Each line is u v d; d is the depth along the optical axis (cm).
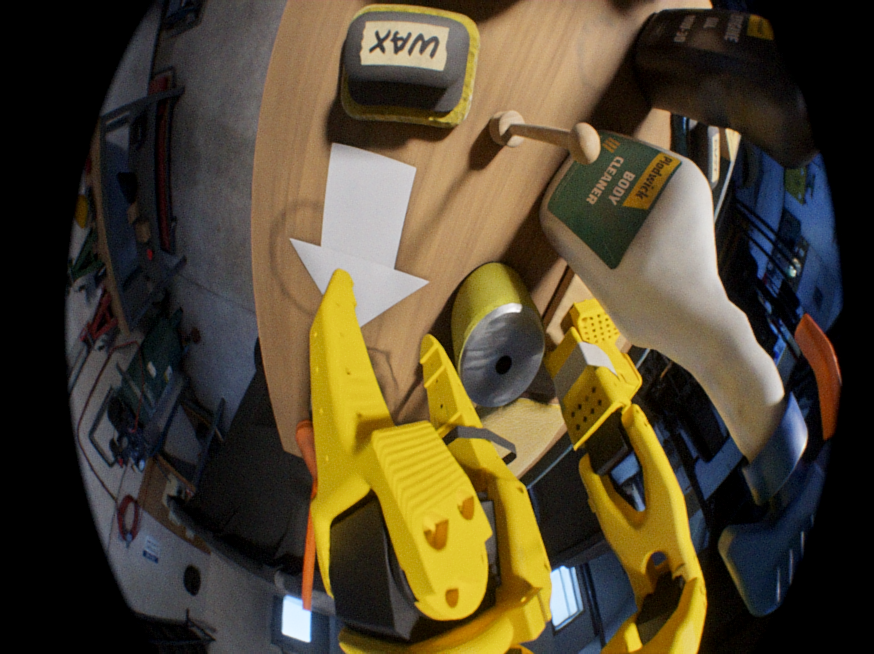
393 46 7.6
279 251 16.2
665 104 9.6
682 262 6.4
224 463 54.6
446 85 9.3
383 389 26.1
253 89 50.2
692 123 10.4
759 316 86.5
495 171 16.0
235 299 98.7
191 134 42.2
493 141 14.8
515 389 20.1
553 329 23.0
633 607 247.8
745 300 92.9
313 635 143.3
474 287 18.1
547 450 42.2
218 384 130.7
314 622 157.2
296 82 9.9
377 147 14.0
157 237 41.1
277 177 13.1
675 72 6.4
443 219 17.5
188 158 47.4
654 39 7.0
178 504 26.0
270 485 57.0
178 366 103.7
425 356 10.9
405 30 7.2
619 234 9.6
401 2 8.7
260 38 38.5
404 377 25.7
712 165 10.3
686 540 6.2
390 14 6.7
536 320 16.4
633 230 8.8
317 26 8.1
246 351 119.1
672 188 6.9
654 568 7.9
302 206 14.9
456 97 11.3
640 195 8.7
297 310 19.4
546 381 27.3
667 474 8.8
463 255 19.3
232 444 61.7
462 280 20.5
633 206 9.0
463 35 7.8
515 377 19.3
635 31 8.5
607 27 9.1
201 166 54.5
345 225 16.2
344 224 16.1
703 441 88.6
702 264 5.6
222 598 86.9
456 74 9.0
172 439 85.8
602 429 14.0
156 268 46.5
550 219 15.7
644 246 8.1
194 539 85.6
